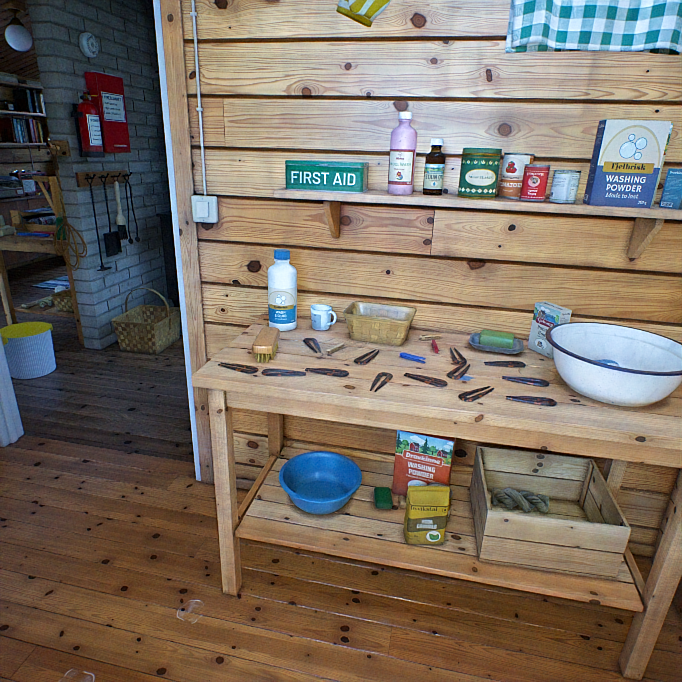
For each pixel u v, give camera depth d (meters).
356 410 1.157
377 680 1.233
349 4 1.049
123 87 2.959
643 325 1.396
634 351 1.264
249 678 1.228
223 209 1.539
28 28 3.945
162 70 1.423
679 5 0.827
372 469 1.658
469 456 1.662
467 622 1.394
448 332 1.525
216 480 1.310
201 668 1.247
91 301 3.021
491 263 1.425
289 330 1.496
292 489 1.524
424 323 1.531
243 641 1.320
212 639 1.323
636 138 1.113
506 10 1.205
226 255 1.591
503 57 1.241
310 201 1.484
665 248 1.315
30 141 4.909
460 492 1.559
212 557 1.588
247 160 1.469
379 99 1.345
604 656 1.309
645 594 1.187
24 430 2.246
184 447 2.161
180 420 2.372
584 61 1.208
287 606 1.426
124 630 1.339
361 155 1.396
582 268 1.385
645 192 1.149
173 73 1.414
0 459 2.036
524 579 1.245
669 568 1.117
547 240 1.371
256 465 1.879
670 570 1.118
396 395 1.120
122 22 3.000
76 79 2.689
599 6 0.859
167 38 1.383
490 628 1.379
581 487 1.493
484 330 1.421
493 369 1.271
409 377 1.211
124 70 3.067
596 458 1.568
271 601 1.440
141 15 3.167
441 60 1.272
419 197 1.242
